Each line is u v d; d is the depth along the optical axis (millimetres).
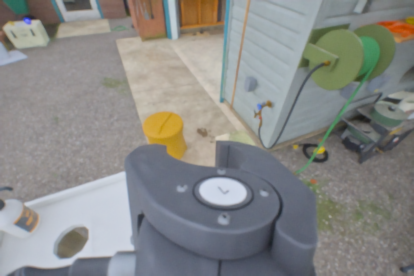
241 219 59
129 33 4362
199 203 66
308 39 1156
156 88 2803
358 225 1499
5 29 3425
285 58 1376
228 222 58
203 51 3743
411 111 2175
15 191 1649
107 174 1782
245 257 59
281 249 55
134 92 2722
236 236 55
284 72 1423
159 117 1741
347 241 1419
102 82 2892
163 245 63
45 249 552
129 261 72
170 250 61
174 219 60
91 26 4651
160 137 1574
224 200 68
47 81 2885
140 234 70
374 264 1321
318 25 1127
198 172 88
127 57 3501
